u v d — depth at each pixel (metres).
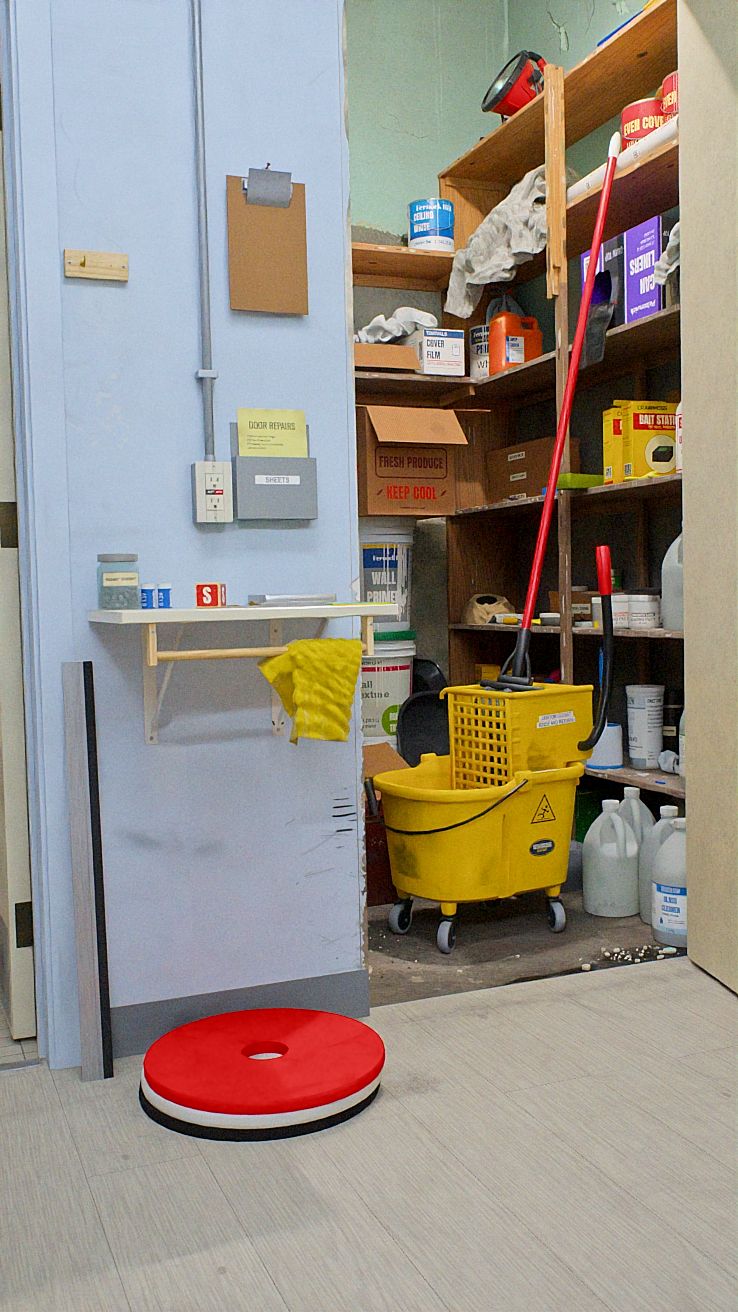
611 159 3.347
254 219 2.274
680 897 2.848
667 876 2.864
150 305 2.228
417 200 4.138
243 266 2.270
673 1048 2.239
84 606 2.204
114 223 2.198
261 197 2.266
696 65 2.553
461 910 3.239
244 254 2.270
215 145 2.263
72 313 2.176
